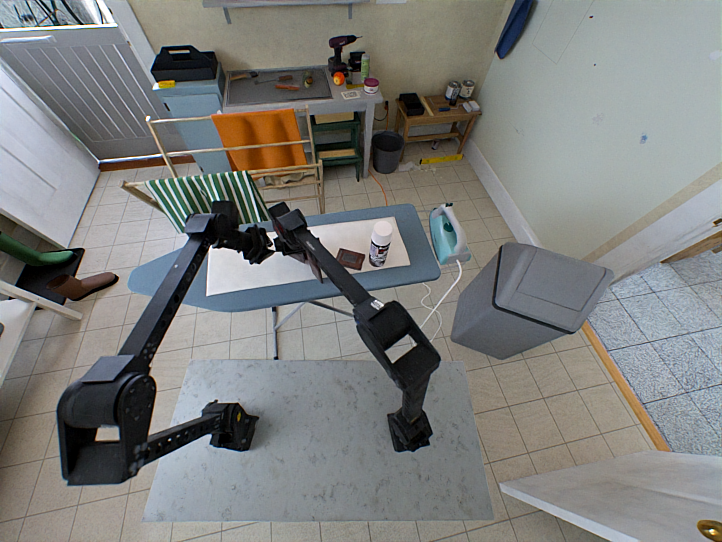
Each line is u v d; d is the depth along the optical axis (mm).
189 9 1666
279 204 760
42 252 1964
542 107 1775
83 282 1772
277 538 1238
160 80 1731
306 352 1672
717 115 1030
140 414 367
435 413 848
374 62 2112
